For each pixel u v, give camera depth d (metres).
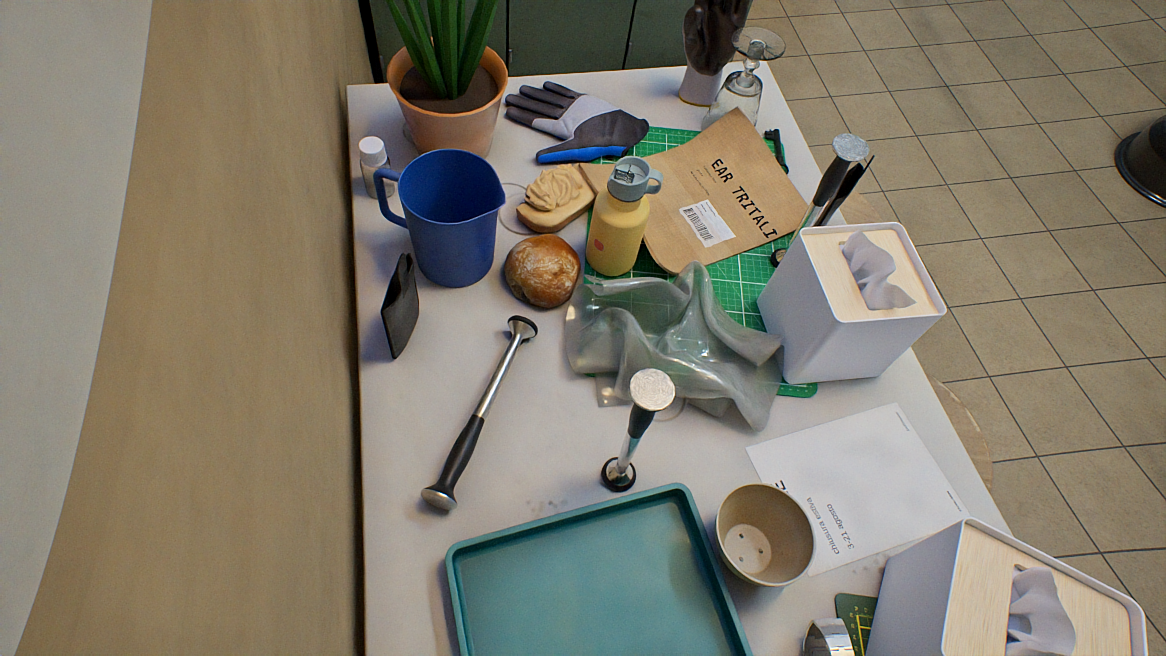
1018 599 0.653
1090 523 1.646
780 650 0.751
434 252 0.881
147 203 0.324
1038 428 1.760
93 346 0.263
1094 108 2.418
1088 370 1.863
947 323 1.903
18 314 0.224
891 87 2.405
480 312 0.935
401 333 0.858
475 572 0.759
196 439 0.350
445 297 0.943
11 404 0.217
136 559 0.281
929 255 2.024
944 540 0.696
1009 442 1.732
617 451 0.848
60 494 0.236
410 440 0.833
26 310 0.228
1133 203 2.196
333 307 0.807
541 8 1.978
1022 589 0.663
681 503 0.815
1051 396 1.812
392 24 1.932
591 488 0.821
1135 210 2.181
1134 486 1.705
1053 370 1.854
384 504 0.792
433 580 0.755
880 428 0.897
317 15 1.001
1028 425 1.762
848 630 0.765
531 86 1.156
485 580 0.756
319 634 0.574
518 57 2.097
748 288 0.993
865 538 0.821
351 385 0.880
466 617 0.735
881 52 2.501
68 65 0.275
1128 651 0.648
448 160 0.902
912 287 0.840
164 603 0.302
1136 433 1.779
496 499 0.805
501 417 0.858
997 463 1.700
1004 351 1.871
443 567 0.763
